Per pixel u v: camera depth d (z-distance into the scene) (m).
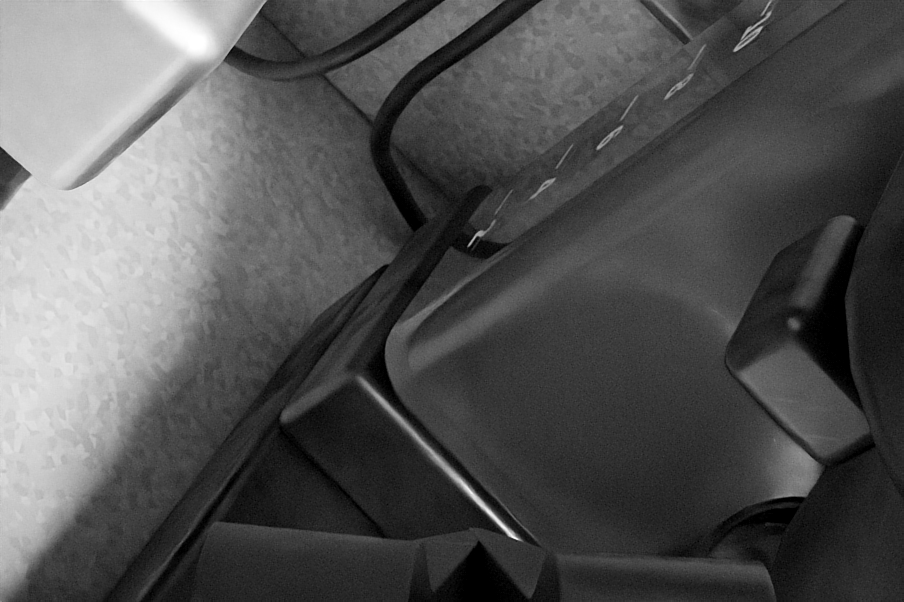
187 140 0.675
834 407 0.349
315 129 0.708
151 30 0.443
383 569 0.220
